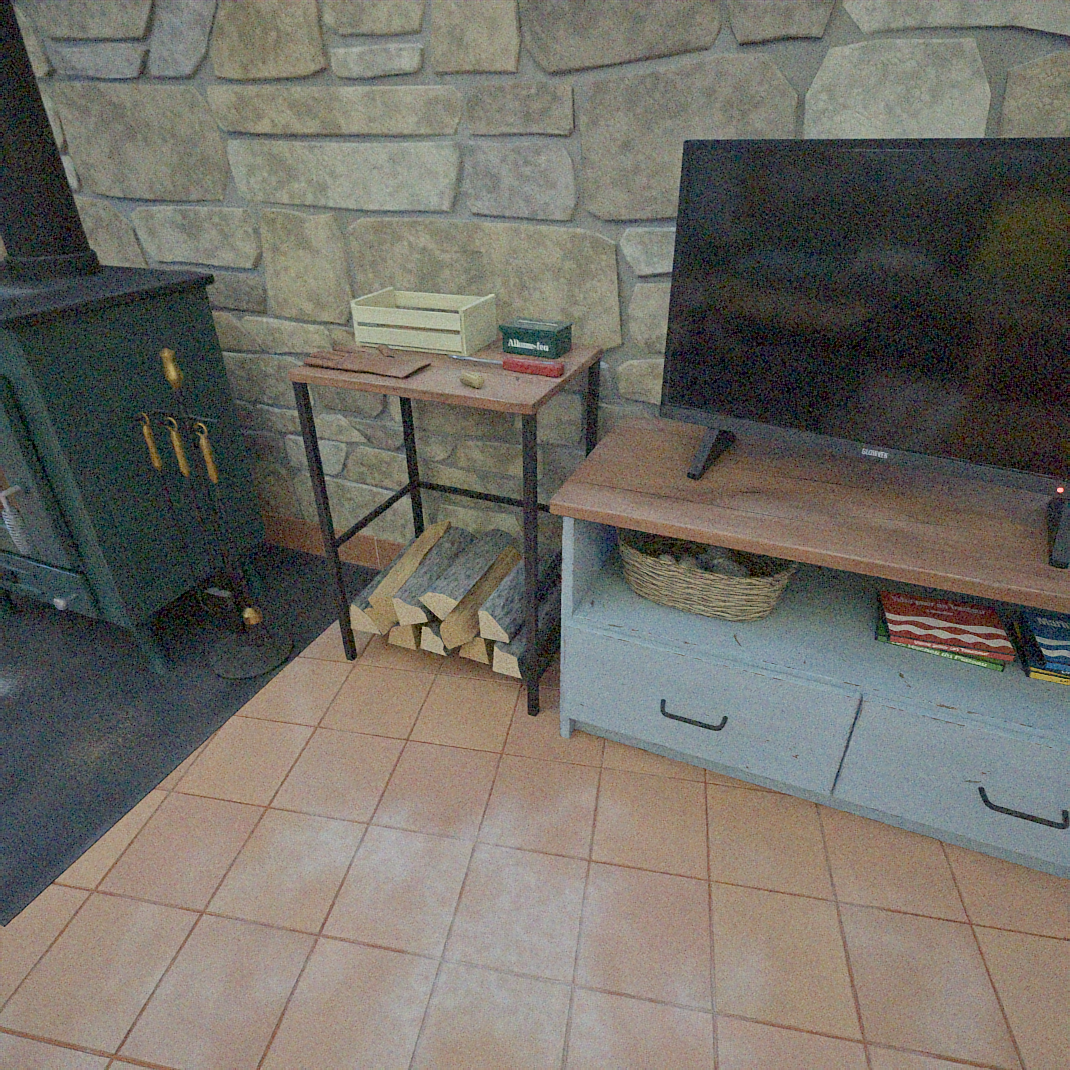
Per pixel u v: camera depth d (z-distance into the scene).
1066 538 0.918
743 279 1.049
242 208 1.593
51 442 1.240
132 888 1.117
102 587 1.416
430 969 1.005
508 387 1.154
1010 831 1.060
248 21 1.366
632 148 1.202
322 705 1.474
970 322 0.914
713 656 1.142
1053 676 1.058
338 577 1.481
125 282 1.366
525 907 1.085
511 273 1.405
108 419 1.312
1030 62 0.962
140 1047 0.921
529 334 1.291
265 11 1.342
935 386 0.970
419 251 1.464
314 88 1.379
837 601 1.252
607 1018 0.947
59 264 1.392
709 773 1.309
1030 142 0.806
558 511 1.098
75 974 1.003
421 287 1.504
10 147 1.285
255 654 1.590
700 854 1.162
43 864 1.152
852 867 1.139
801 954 1.019
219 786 1.292
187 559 1.480
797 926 1.055
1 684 1.535
